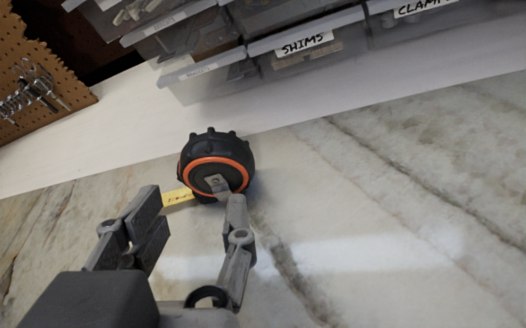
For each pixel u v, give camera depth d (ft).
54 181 1.510
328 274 0.649
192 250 0.847
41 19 1.854
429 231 0.613
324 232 0.714
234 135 0.811
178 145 1.208
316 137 0.915
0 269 1.232
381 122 0.845
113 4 0.792
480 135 0.690
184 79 1.066
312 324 0.598
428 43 0.967
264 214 0.819
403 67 0.947
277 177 0.881
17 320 0.972
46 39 1.983
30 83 1.761
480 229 0.568
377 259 0.625
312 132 0.935
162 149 1.240
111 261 0.473
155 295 0.802
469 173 0.648
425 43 0.973
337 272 0.644
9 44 1.578
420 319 0.522
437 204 0.639
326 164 0.836
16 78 1.792
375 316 0.559
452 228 0.595
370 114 0.880
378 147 0.798
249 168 0.811
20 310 0.998
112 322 0.226
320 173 0.825
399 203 0.679
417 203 0.661
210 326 0.295
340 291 0.617
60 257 1.086
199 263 0.809
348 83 1.009
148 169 1.188
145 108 1.552
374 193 0.722
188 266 0.818
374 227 0.670
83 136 1.693
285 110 1.061
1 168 2.088
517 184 0.584
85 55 2.087
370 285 0.599
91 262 0.426
